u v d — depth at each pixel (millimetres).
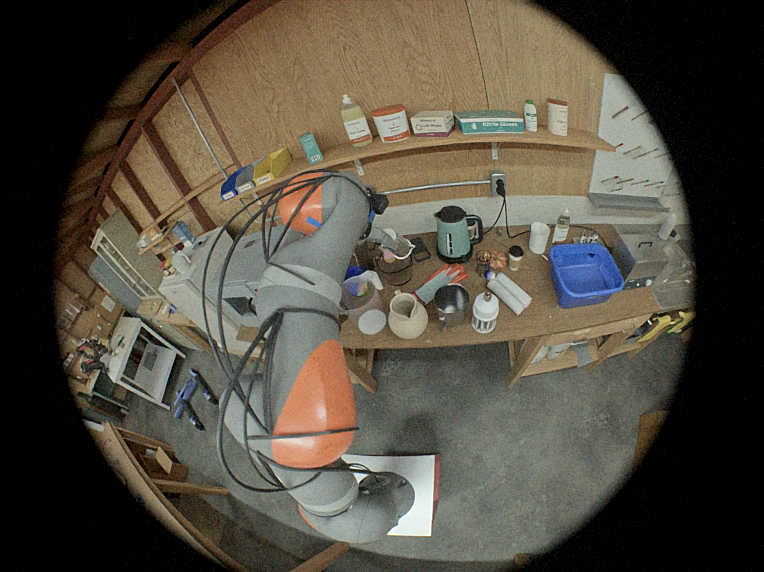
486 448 1183
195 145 992
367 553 828
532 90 575
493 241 1095
